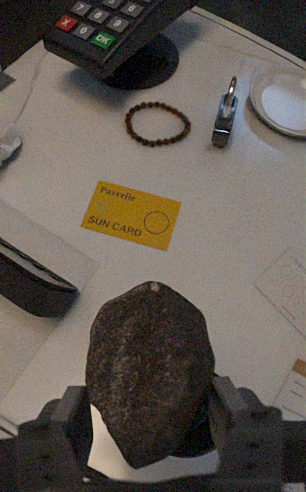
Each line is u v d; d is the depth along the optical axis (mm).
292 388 379
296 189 460
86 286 415
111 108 496
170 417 127
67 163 466
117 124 487
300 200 455
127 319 160
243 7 1888
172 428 127
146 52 512
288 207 452
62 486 69
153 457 125
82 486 70
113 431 131
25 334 395
